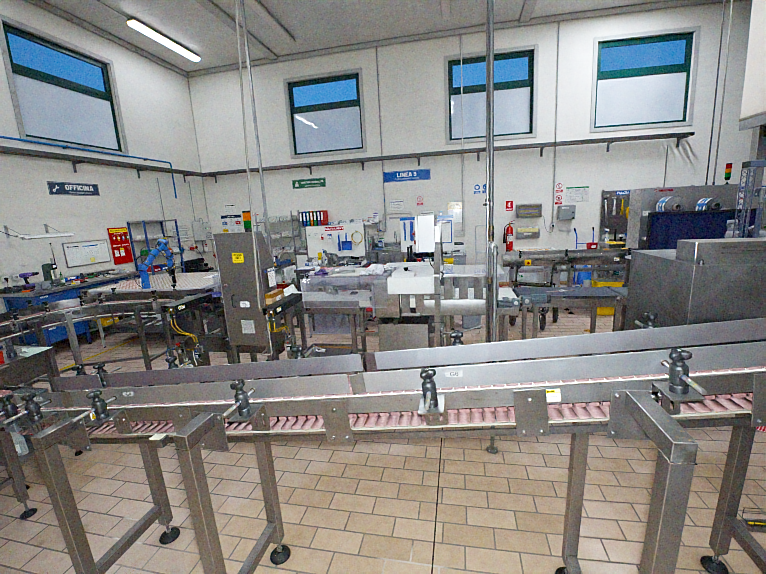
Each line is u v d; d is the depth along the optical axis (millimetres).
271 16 5704
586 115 6512
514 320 4900
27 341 4644
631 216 5400
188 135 7856
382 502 2012
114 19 5535
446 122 6994
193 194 8010
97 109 5877
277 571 1635
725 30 5817
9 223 4605
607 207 6742
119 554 1540
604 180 6691
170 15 5561
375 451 2456
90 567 1406
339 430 1142
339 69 7173
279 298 2955
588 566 1571
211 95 7806
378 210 7654
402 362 1231
